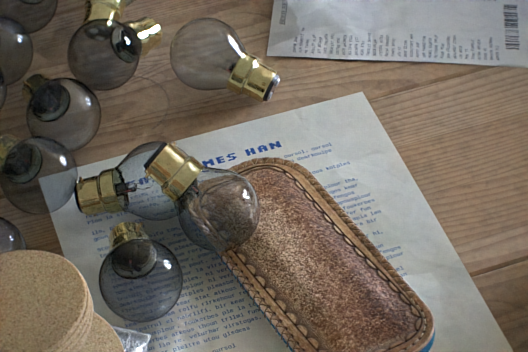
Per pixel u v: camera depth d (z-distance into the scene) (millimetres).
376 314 805
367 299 813
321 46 976
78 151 920
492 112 930
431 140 915
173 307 832
